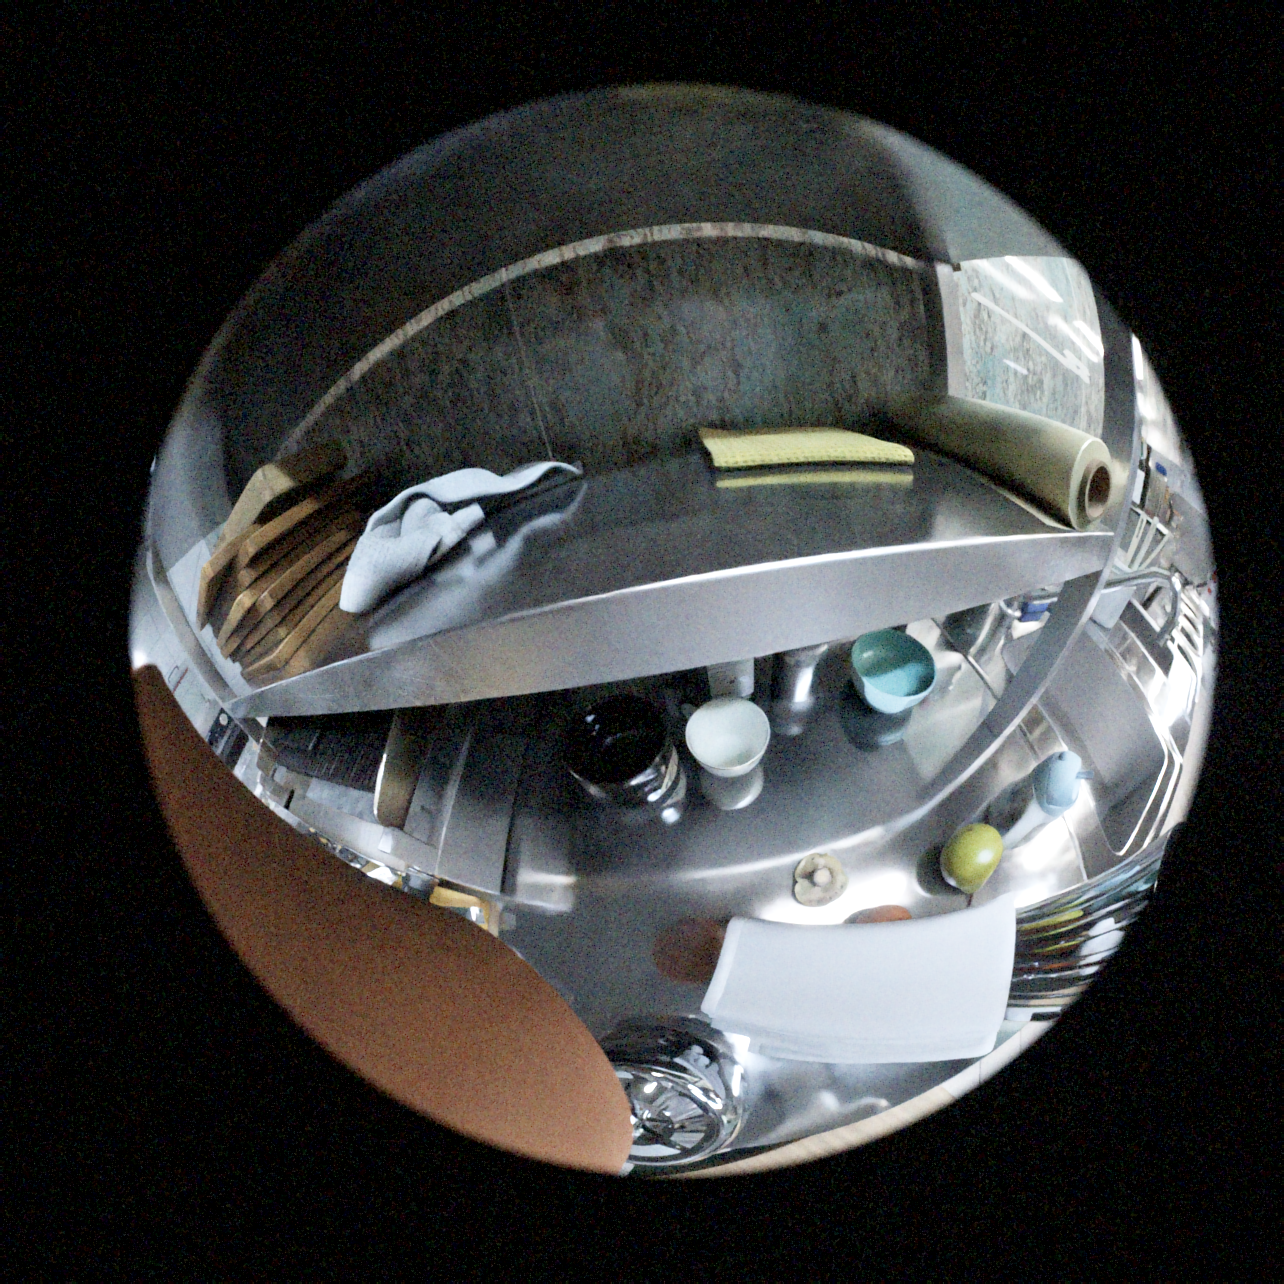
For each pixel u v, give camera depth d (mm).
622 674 121
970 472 170
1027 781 167
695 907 239
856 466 181
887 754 318
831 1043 71
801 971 131
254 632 127
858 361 269
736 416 326
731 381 298
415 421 272
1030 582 106
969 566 98
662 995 166
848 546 98
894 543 95
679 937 215
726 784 342
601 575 109
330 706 130
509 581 123
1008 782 223
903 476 159
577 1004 156
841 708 385
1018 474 120
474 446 314
